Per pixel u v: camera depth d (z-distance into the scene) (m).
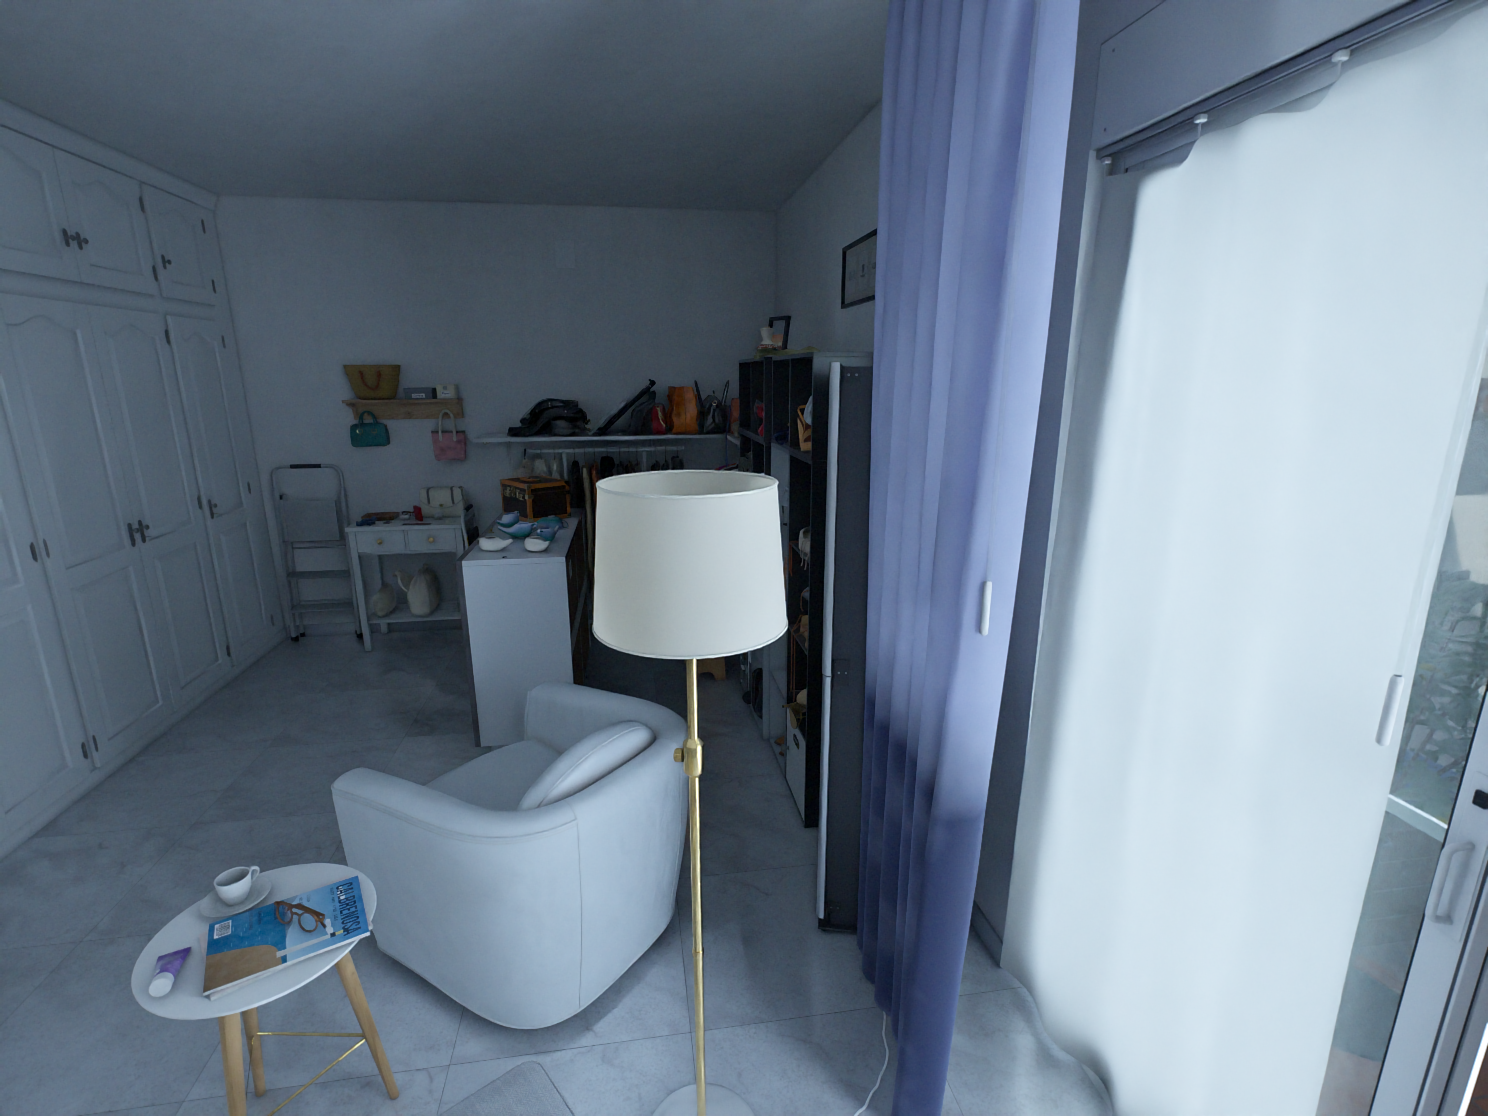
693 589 1.137
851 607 1.997
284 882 1.661
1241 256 1.200
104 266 3.259
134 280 3.445
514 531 3.234
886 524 1.698
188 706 3.741
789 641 2.934
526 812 1.720
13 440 2.744
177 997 1.354
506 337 4.596
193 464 3.887
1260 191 1.157
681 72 2.520
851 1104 1.724
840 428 1.881
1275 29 1.122
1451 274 0.904
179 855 2.635
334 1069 1.817
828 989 2.046
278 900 1.604
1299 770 1.148
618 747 1.922
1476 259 0.887
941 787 1.420
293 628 4.711
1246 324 1.202
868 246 2.958
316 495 4.659
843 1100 1.733
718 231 4.630
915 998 1.546
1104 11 1.509
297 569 4.754
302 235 4.290
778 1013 1.970
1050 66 1.114
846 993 2.033
